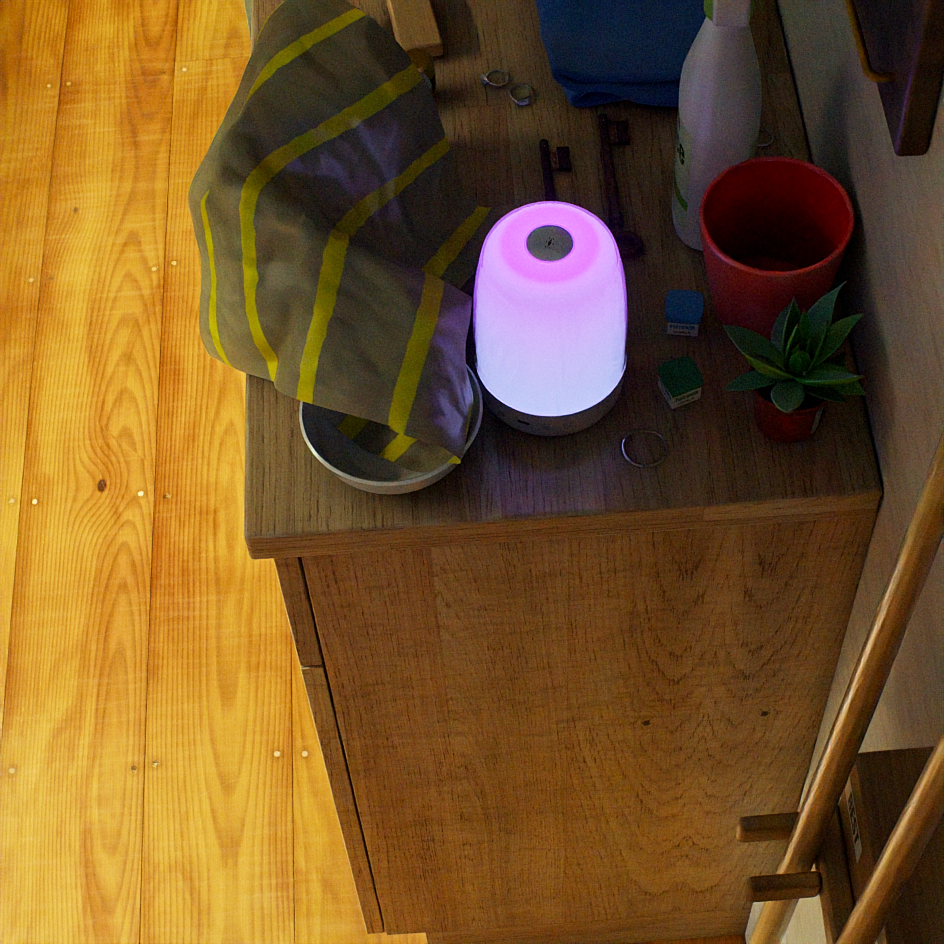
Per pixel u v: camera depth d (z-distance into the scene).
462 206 1.385
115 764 2.141
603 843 1.763
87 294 2.522
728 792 1.682
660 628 1.417
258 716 2.169
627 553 1.322
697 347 1.341
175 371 2.445
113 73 2.752
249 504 1.281
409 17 1.511
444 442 1.215
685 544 1.317
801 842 1.162
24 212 2.608
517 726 1.542
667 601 1.383
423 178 1.353
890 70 1.076
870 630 0.950
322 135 1.286
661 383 1.313
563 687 1.488
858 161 1.277
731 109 1.273
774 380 1.253
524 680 1.474
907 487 1.203
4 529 2.321
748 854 1.811
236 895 2.050
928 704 1.182
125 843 2.087
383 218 1.338
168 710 2.177
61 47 2.787
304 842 2.082
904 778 1.132
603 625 1.407
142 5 2.830
